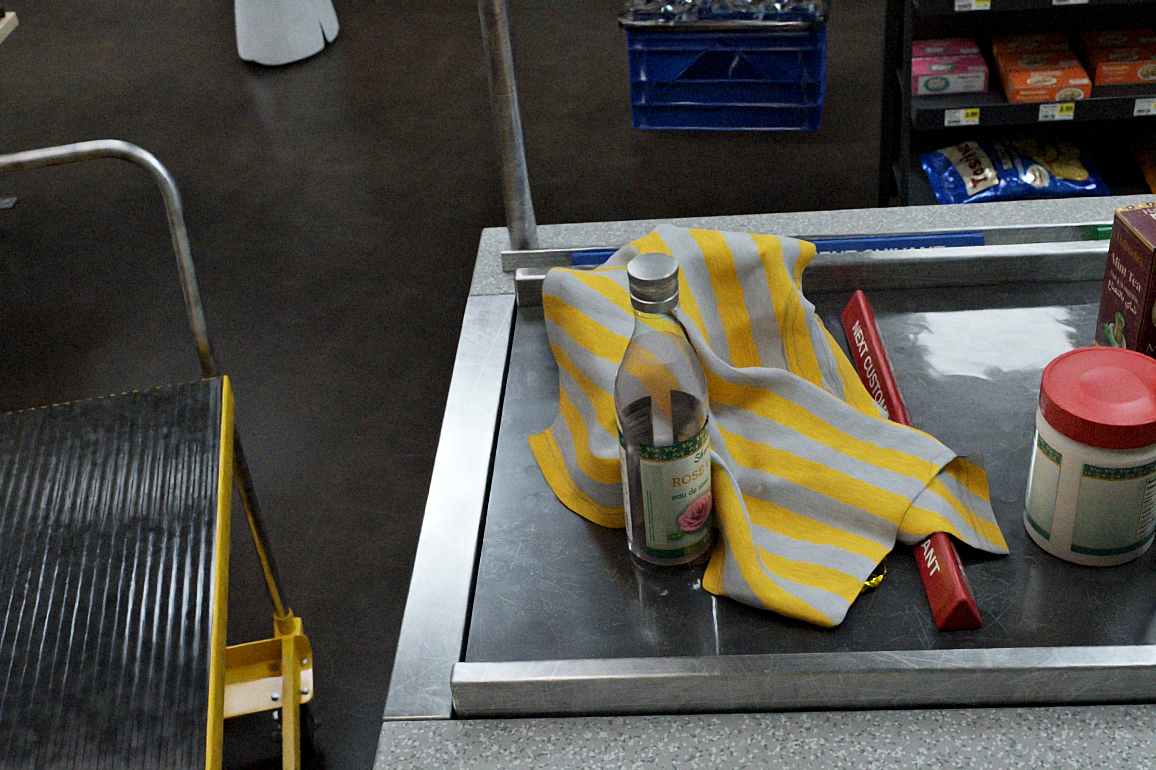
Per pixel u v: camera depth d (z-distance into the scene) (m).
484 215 3.223
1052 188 2.703
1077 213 1.360
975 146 2.791
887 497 1.007
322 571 2.310
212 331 2.923
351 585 2.278
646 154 3.400
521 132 1.292
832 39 3.854
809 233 1.371
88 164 3.607
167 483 1.501
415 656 0.965
